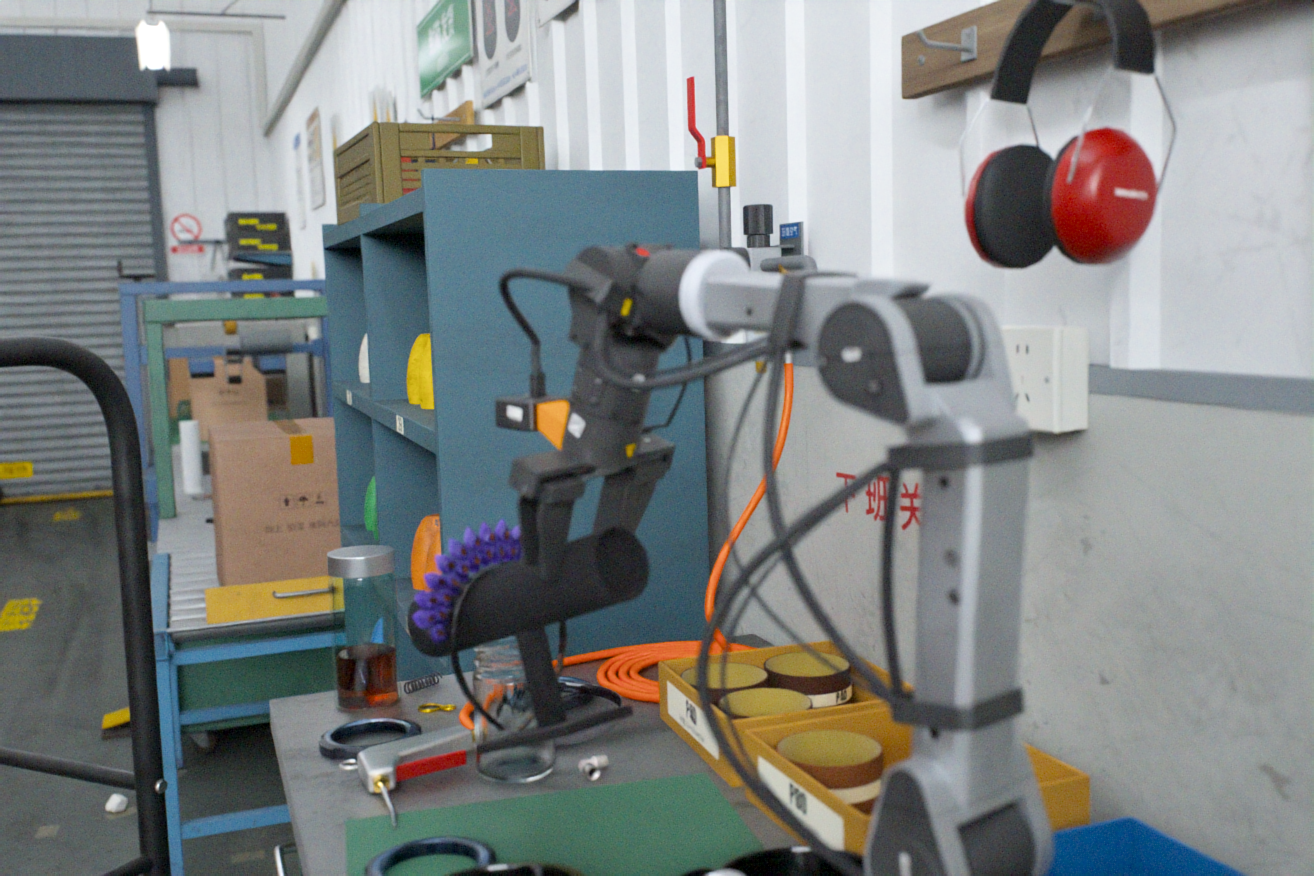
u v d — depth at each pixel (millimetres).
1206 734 977
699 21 1840
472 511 1659
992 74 1148
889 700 733
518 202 1645
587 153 2311
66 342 1293
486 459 1659
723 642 1464
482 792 1191
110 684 4591
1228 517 941
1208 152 960
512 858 1041
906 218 1355
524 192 1646
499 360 1654
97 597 5972
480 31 2994
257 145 9280
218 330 7097
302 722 1408
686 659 1379
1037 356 1078
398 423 1928
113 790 3584
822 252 1534
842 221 1484
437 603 1019
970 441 686
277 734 1376
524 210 1648
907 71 1267
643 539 1743
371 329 2174
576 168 2441
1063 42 1048
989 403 717
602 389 925
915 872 715
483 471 1659
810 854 965
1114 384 1043
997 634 714
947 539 702
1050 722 1154
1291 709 898
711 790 1165
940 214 1295
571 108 2445
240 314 4250
